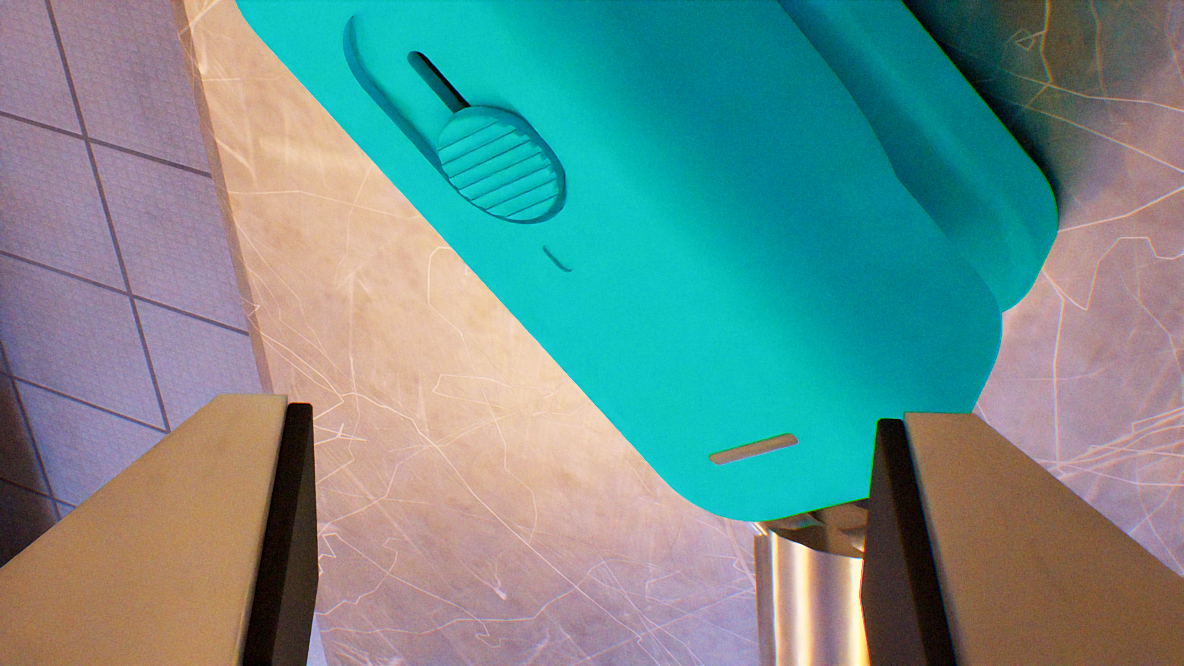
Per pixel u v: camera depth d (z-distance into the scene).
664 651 0.395
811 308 0.254
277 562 0.170
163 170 2.058
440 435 0.386
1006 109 0.279
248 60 0.346
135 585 0.164
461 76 0.256
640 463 0.363
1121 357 0.296
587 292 0.267
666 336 0.265
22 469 2.572
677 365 0.267
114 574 0.165
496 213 0.264
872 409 0.257
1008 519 0.170
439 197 0.269
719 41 0.254
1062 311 0.296
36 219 2.218
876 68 0.269
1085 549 0.166
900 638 0.171
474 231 0.270
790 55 0.260
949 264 0.265
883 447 0.181
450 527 0.403
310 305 0.380
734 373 0.263
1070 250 0.289
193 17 0.346
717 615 0.380
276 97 0.349
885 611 0.178
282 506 0.176
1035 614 0.159
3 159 2.178
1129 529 0.317
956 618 0.160
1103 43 0.266
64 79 2.043
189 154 2.023
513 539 0.395
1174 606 0.159
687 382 0.268
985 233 0.277
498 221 0.266
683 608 0.383
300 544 0.180
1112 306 0.291
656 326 0.264
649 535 0.374
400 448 0.395
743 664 0.385
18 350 2.401
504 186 0.261
